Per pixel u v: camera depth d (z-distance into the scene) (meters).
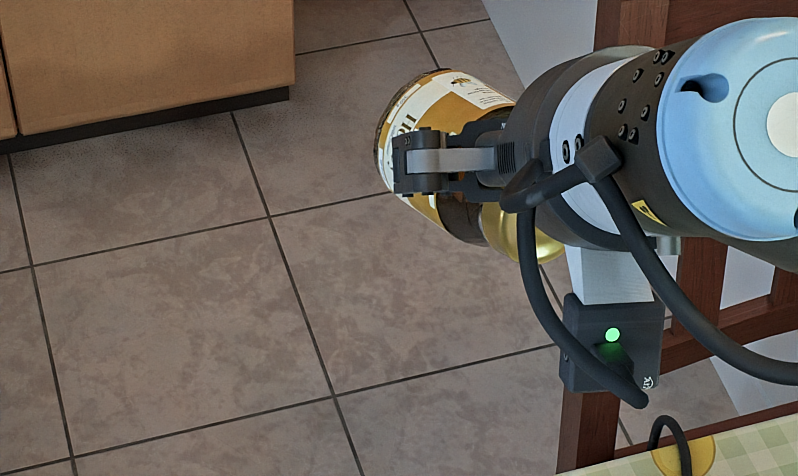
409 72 2.452
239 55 2.234
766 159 0.439
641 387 0.610
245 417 1.985
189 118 2.367
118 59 2.175
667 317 2.112
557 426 1.983
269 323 2.093
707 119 0.437
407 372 2.039
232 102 2.371
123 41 2.156
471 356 2.059
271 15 2.202
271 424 1.978
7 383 2.016
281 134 2.349
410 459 1.944
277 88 2.379
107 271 2.153
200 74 2.237
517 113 0.601
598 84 0.536
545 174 0.571
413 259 2.178
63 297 2.119
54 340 2.066
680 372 2.047
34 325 2.084
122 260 2.167
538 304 0.572
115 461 1.935
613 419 1.356
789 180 0.441
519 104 0.605
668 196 0.469
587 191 0.541
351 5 2.566
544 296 0.573
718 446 1.026
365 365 2.046
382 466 1.936
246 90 2.279
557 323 0.570
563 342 0.569
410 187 0.635
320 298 2.125
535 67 2.357
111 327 2.084
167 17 2.150
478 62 2.472
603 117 0.511
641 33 1.093
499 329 2.092
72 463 1.932
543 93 0.576
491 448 1.958
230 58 2.233
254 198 2.255
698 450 1.024
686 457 1.011
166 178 2.280
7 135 2.206
